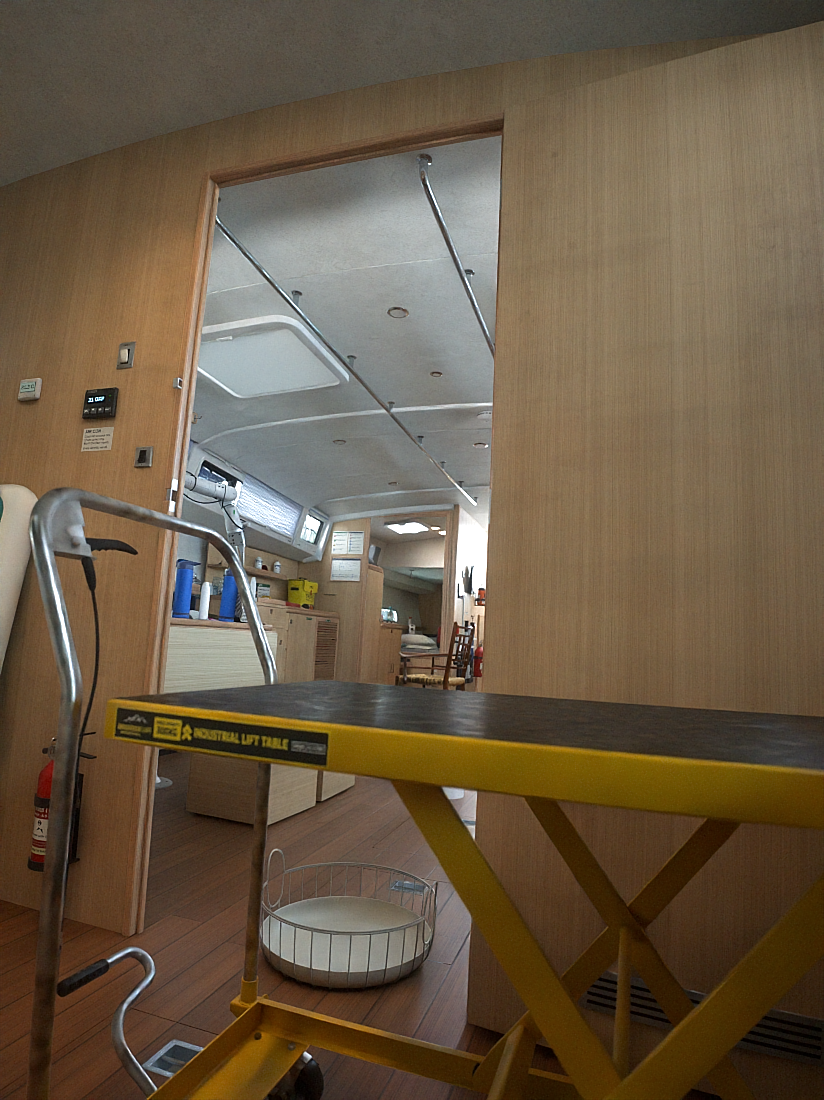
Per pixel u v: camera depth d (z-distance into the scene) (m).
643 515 1.139
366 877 1.883
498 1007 1.120
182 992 1.208
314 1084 0.892
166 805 2.509
